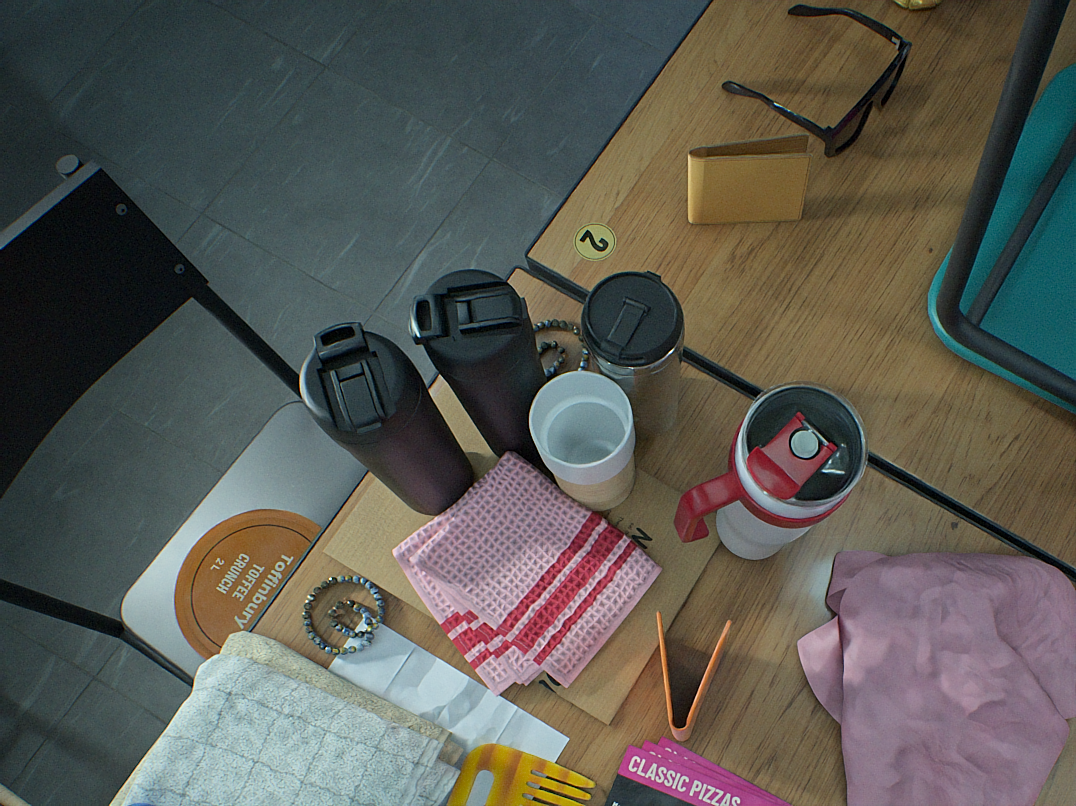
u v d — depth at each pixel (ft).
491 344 1.903
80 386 2.835
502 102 5.659
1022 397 2.668
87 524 4.926
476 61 5.722
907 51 2.765
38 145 5.450
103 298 2.698
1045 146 2.808
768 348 2.670
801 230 2.767
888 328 2.702
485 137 5.595
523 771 2.340
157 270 2.783
